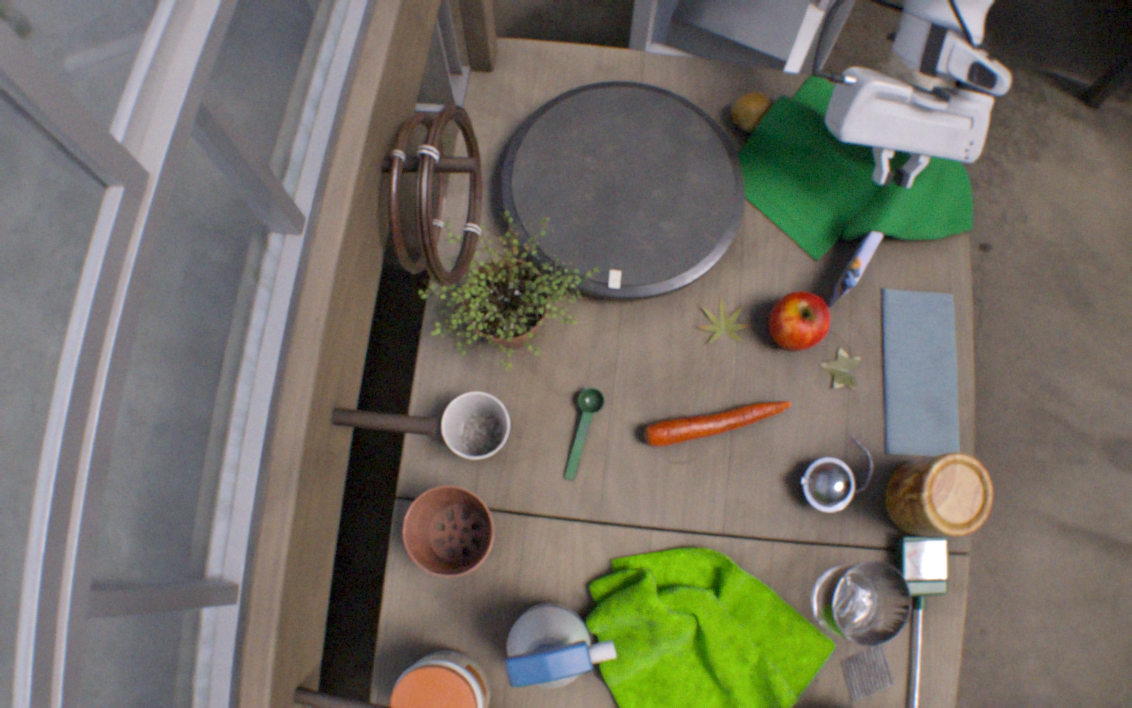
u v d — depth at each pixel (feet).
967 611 5.128
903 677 2.589
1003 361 5.533
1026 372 5.512
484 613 2.668
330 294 1.339
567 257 2.799
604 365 2.855
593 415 2.816
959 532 2.349
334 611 5.197
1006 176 5.884
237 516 3.753
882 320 2.883
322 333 1.323
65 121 1.940
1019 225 5.784
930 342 2.853
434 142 1.484
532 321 2.684
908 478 2.522
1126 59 5.331
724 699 2.563
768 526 2.721
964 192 2.995
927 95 2.405
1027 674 5.003
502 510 2.753
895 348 2.846
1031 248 5.739
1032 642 5.056
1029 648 5.047
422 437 2.805
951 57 2.218
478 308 2.555
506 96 3.107
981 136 2.529
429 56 5.359
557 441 2.797
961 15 2.143
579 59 3.144
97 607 2.387
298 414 1.289
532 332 2.440
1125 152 5.960
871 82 2.321
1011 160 5.919
